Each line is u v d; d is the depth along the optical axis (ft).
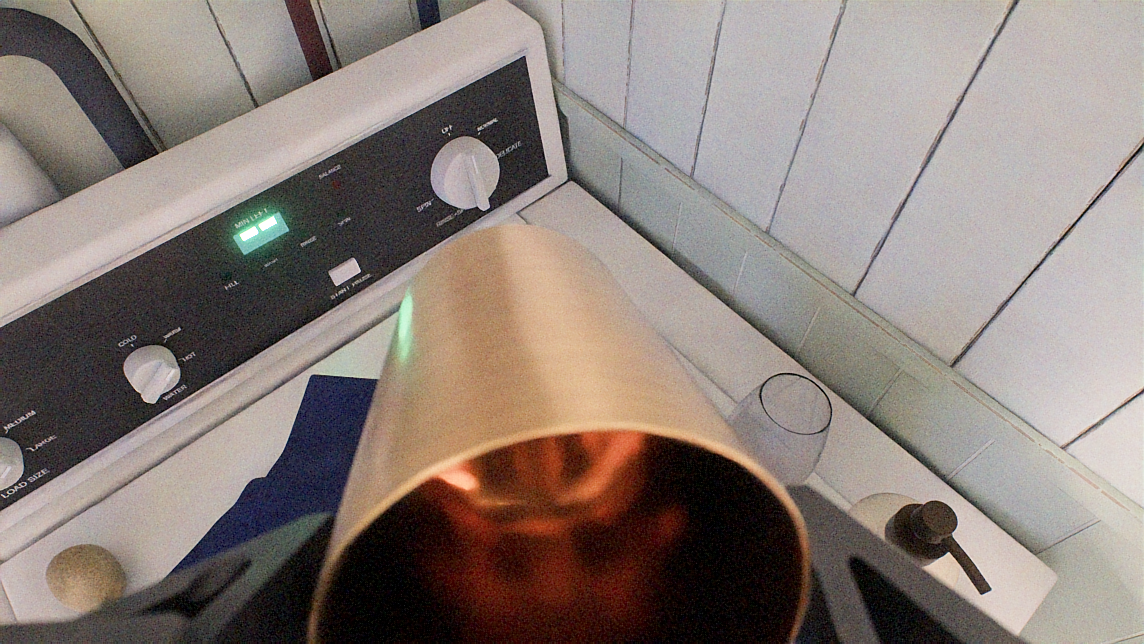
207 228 1.751
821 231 1.798
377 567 0.445
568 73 2.276
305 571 0.373
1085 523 1.662
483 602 0.502
